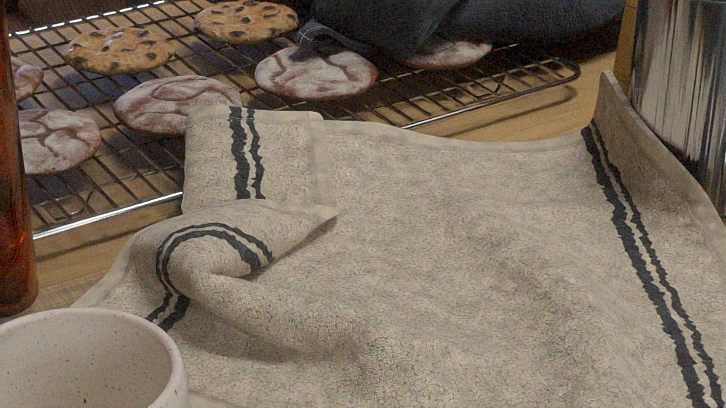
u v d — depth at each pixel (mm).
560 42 976
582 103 893
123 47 897
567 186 789
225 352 652
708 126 742
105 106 891
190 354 650
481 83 919
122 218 770
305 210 734
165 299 686
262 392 625
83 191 765
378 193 779
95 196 792
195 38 984
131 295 692
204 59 910
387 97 901
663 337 658
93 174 814
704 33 718
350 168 793
